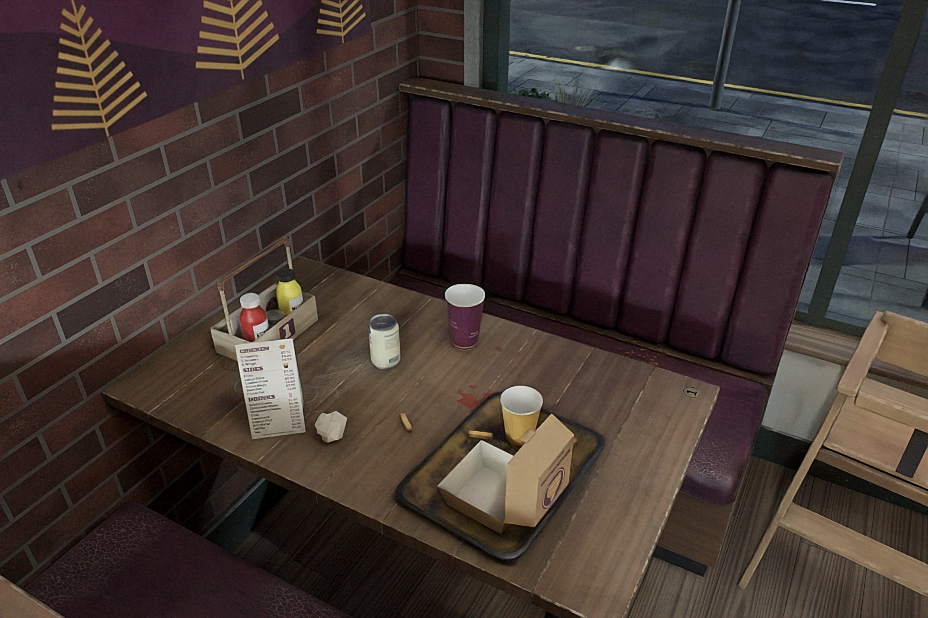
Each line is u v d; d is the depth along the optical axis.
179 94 1.579
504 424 1.452
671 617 1.996
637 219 2.125
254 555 2.158
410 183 2.434
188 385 1.624
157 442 1.807
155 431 1.791
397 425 1.521
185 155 1.640
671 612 2.008
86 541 1.639
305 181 2.028
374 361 1.658
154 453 1.808
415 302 1.889
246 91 1.747
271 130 1.857
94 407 1.611
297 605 1.509
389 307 1.871
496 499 1.357
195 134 1.648
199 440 1.498
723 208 1.984
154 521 1.683
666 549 2.114
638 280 2.175
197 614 1.493
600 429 1.511
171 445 1.852
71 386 1.544
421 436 1.495
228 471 2.081
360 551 2.170
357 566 2.128
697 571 2.097
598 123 2.030
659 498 1.363
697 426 1.519
